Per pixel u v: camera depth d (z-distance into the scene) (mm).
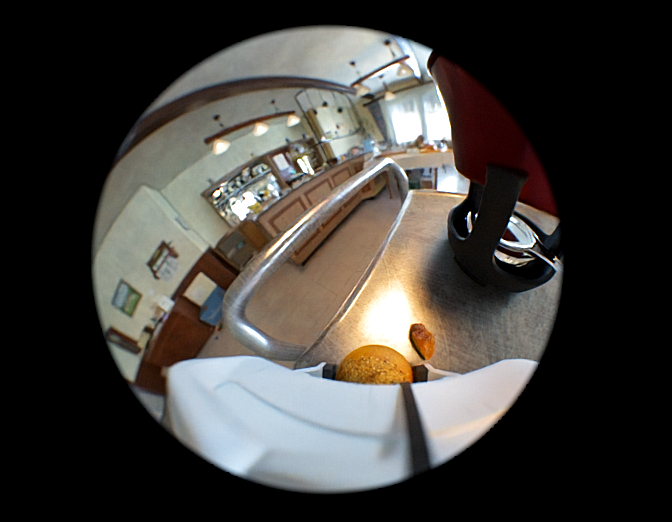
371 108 2147
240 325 89
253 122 1138
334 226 1808
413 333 91
